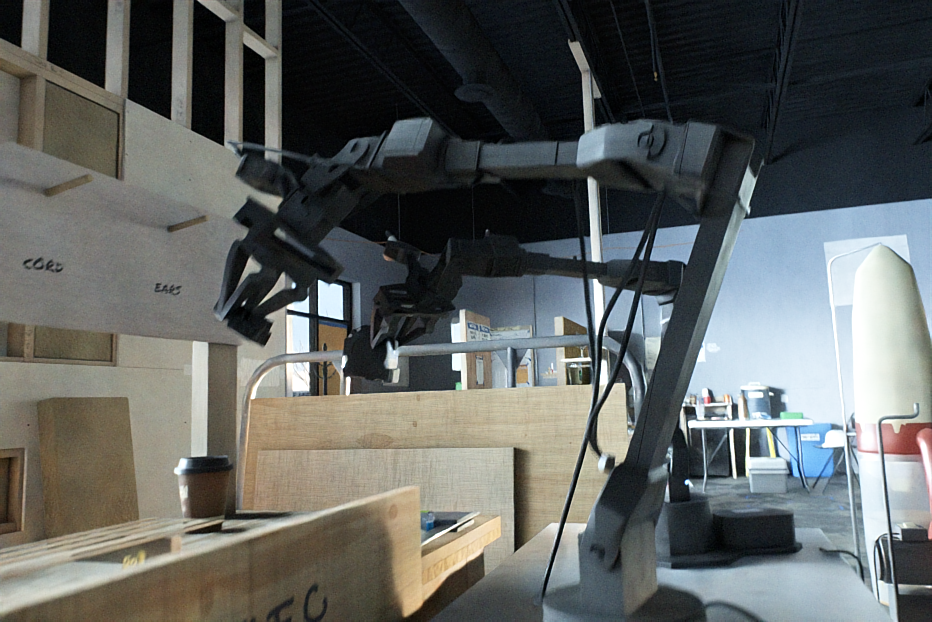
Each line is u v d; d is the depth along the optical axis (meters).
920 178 8.780
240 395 3.760
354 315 9.498
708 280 0.520
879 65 7.822
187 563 0.518
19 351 2.636
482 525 1.187
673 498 1.047
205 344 1.386
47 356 2.724
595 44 6.993
